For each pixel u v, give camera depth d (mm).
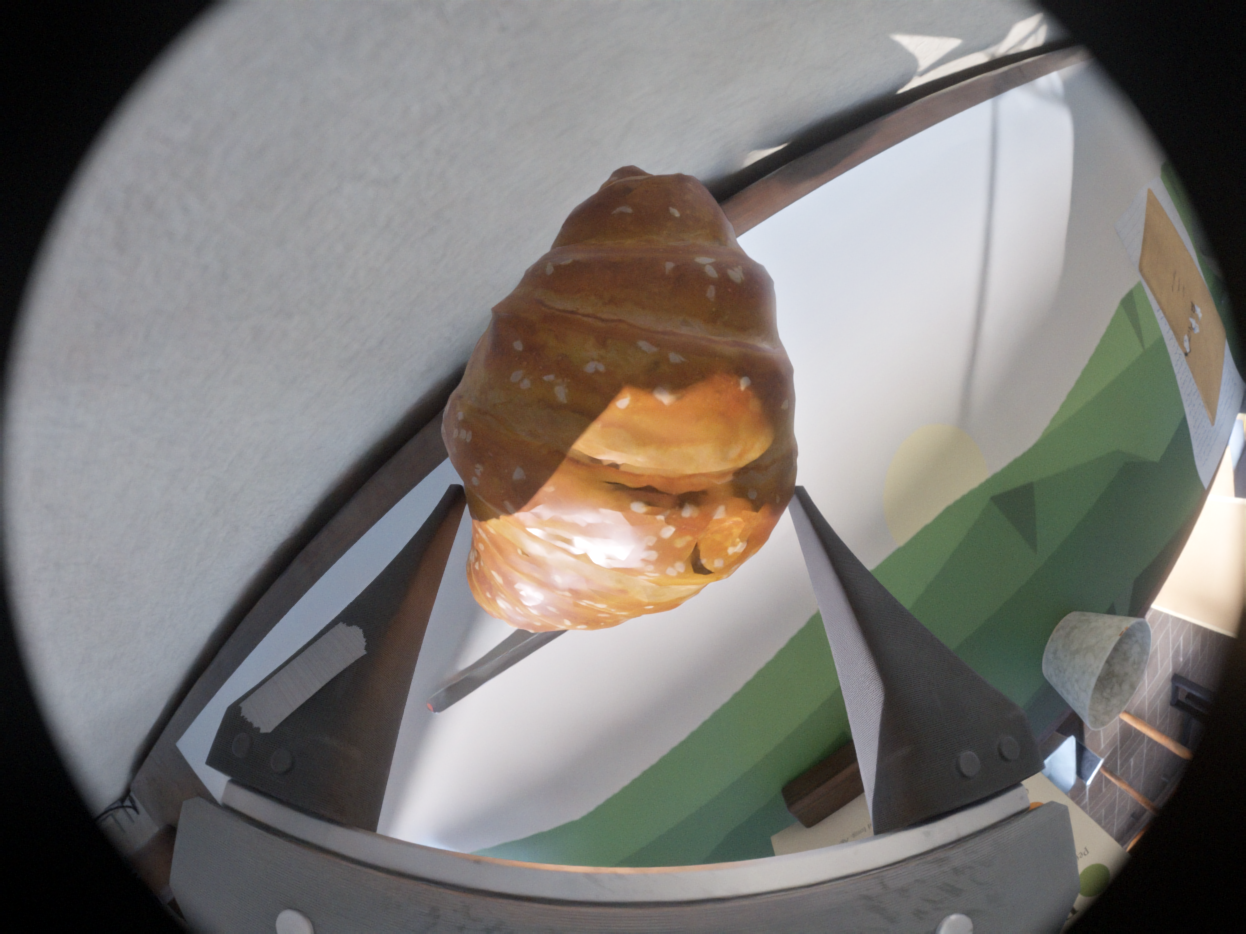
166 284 62
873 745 60
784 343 212
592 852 240
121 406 72
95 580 98
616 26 84
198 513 142
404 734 241
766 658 224
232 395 113
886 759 55
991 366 204
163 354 76
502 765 238
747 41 111
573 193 157
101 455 73
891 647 66
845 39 127
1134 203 175
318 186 78
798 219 206
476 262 160
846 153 202
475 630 232
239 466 147
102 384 61
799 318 211
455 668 235
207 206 57
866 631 71
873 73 168
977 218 197
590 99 110
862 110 215
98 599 105
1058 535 207
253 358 109
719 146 183
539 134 114
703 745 229
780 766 228
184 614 194
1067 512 206
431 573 90
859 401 212
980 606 214
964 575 214
